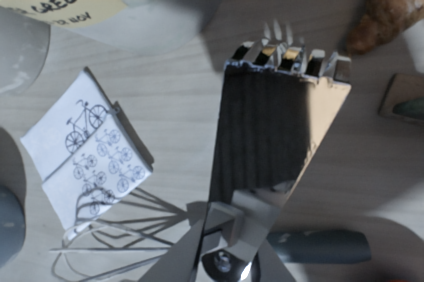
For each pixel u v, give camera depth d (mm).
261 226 97
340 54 105
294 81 93
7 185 375
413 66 190
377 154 200
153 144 278
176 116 267
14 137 366
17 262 370
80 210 299
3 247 328
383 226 200
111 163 283
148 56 278
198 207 259
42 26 321
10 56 295
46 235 346
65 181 309
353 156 206
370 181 202
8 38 285
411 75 185
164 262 82
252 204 99
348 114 207
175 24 215
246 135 100
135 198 289
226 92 103
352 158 207
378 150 200
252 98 99
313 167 218
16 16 288
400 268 196
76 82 303
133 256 292
